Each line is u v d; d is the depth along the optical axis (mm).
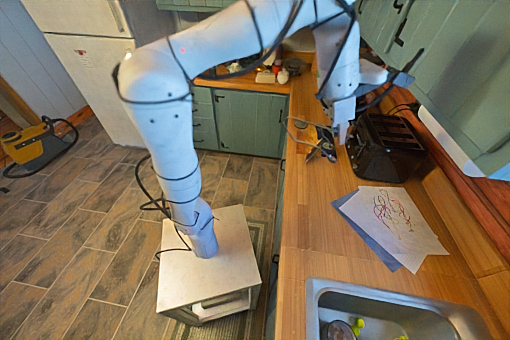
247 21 256
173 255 796
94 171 2101
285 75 1526
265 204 1852
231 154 2329
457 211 696
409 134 817
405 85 381
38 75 2200
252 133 1946
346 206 785
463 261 646
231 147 2134
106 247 1547
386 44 753
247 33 264
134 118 263
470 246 637
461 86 414
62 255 1499
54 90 2374
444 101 451
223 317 1249
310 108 1323
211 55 295
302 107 1330
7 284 1359
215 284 727
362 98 1099
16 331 1190
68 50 1522
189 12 1811
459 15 442
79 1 1266
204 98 1750
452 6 465
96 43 1446
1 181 1984
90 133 2561
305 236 696
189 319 925
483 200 657
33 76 2157
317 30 326
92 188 1944
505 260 554
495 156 351
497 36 356
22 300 1297
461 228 674
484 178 648
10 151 1888
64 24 1386
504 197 582
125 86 235
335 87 359
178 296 699
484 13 385
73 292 1333
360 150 854
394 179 846
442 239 698
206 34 275
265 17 255
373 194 828
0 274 1401
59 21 1377
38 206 1791
